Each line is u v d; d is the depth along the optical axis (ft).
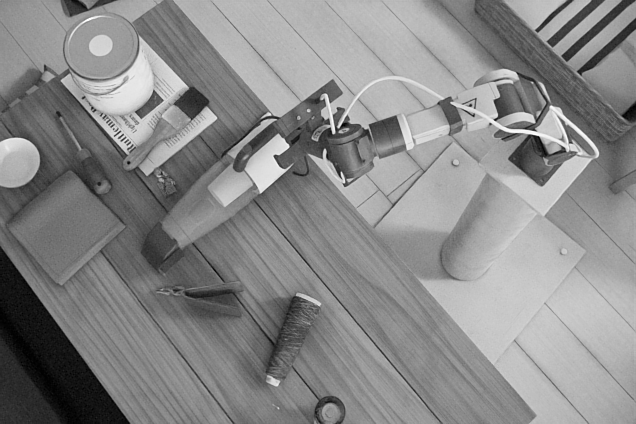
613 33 8.195
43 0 8.716
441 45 8.563
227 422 4.999
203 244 5.335
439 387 5.064
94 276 5.270
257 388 5.060
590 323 7.694
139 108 5.593
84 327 5.172
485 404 5.034
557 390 7.509
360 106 8.354
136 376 5.081
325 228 5.368
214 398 5.086
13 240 5.341
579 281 7.814
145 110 5.593
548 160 4.949
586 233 7.956
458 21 8.652
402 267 5.291
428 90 4.173
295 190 5.446
